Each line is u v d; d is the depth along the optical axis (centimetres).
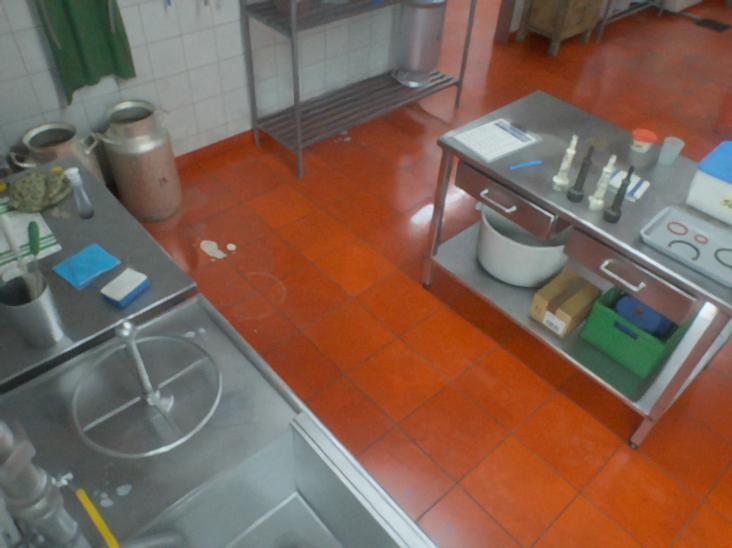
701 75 494.8
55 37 266.6
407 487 219.2
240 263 303.5
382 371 257.4
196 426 133.7
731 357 271.6
